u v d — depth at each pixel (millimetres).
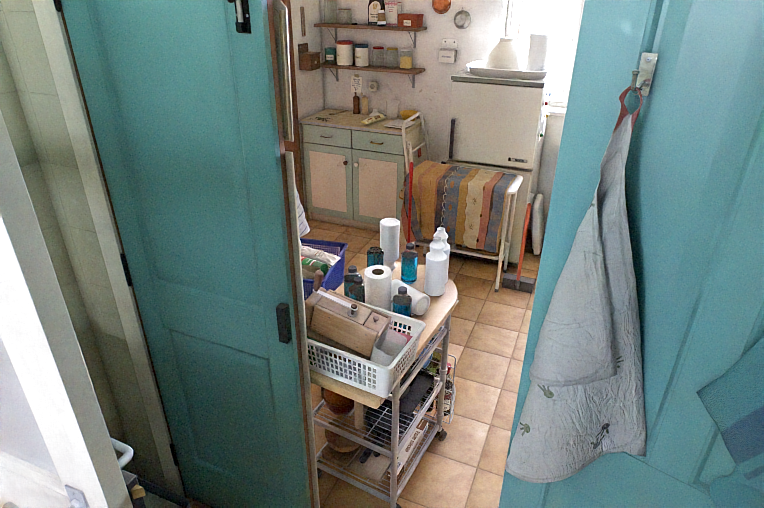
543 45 3106
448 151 3509
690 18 708
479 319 3165
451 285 2044
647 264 865
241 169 1255
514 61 3206
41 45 1307
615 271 833
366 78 4134
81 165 1432
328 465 2208
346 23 3982
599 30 778
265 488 1822
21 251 639
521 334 3035
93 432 796
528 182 3388
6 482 974
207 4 1094
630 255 818
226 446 1807
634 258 876
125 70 1257
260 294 1416
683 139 766
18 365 754
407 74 3992
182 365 1702
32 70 1357
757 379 751
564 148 877
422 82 3973
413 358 1622
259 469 1789
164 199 1397
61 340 714
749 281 770
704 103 733
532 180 3493
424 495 2084
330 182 4168
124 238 1521
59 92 1343
